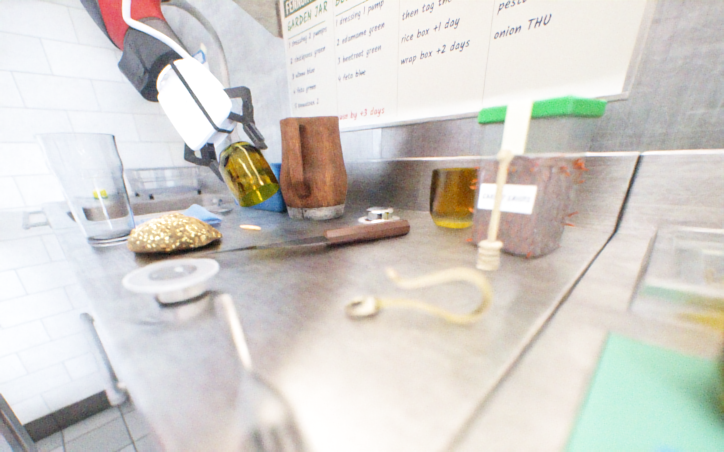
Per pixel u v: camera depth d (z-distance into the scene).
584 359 0.170
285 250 0.392
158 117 1.225
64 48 1.000
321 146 0.517
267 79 0.839
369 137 0.660
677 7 0.327
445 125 0.538
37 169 1.030
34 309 1.118
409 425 0.134
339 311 0.234
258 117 0.923
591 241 0.376
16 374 1.131
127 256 0.396
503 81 0.449
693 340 0.182
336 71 0.654
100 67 1.071
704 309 0.192
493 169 0.325
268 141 0.925
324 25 0.639
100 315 0.243
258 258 0.366
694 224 0.355
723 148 0.335
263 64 0.831
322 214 0.562
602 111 0.299
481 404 0.145
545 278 0.276
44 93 0.996
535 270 0.295
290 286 0.282
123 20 0.434
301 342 0.197
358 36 0.592
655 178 0.366
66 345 1.213
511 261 0.321
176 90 0.467
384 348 0.187
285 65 0.772
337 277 0.299
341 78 0.651
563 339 0.188
